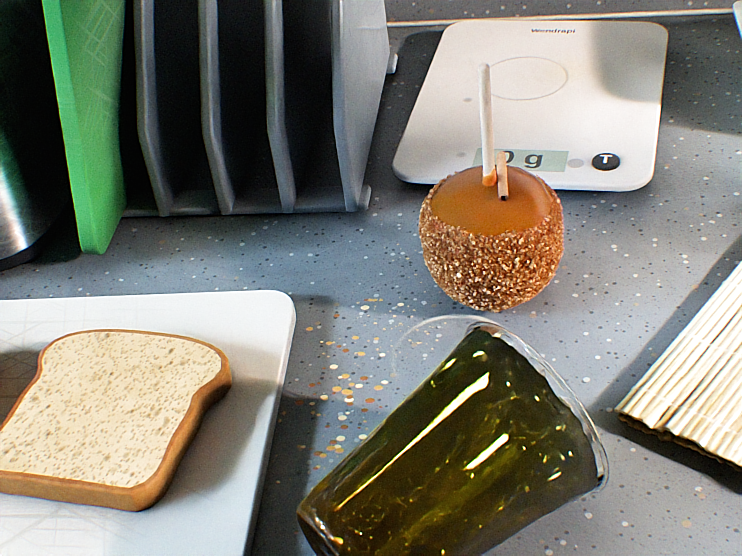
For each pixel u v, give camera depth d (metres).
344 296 0.735
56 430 0.633
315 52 0.876
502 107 0.851
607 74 0.871
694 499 0.586
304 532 0.553
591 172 0.778
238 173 0.824
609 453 0.615
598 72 0.874
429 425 0.534
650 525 0.577
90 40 0.711
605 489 0.597
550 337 0.687
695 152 0.814
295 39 0.811
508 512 0.533
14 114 0.750
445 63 0.909
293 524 0.600
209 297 0.731
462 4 0.985
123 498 0.597
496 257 0.667
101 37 0.731
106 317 0.726
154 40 0.787
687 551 0.563
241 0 0.839
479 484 0.524
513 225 0.666
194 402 0.638
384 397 0.663
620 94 0.848
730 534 0.568
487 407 0.533
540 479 0.534
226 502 0.602
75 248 0.805
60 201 0.809
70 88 0.689
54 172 0.800
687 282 0.711
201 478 0.616
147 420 0.631
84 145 0.718
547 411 0.531
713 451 0.595
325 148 0.868
